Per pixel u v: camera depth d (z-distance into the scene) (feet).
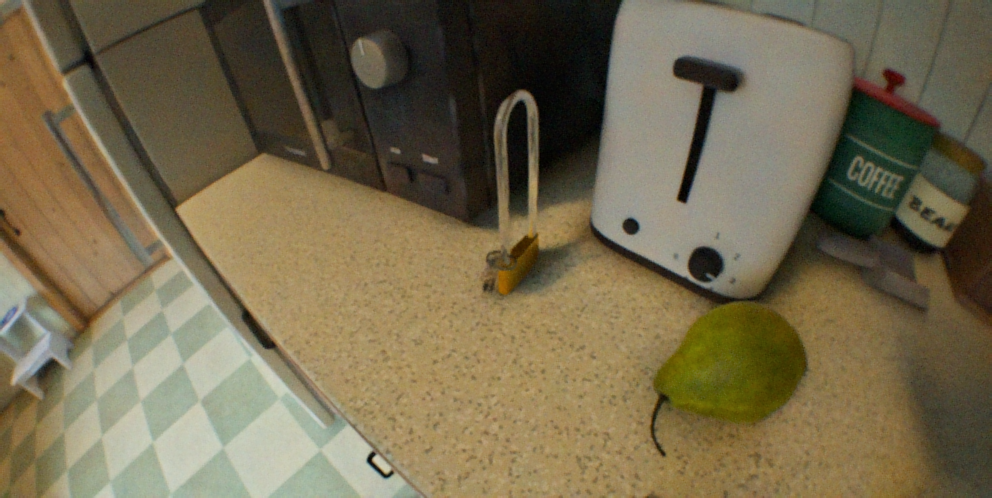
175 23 1.279
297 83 0.858
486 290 0.877
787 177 0.428
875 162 0.550
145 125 1.446
